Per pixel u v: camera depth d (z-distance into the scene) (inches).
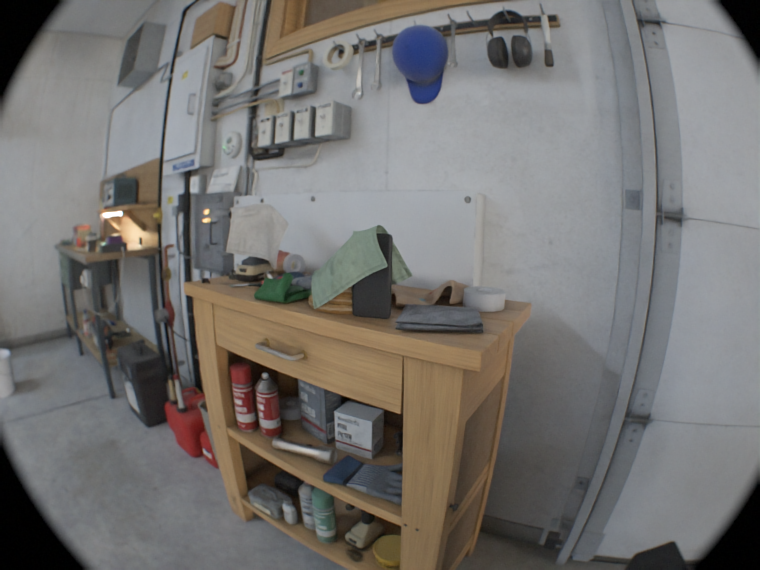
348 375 29.86
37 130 84.09
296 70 51.24
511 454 42.75
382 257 28.11
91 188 111.34
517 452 42.30
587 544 35.10
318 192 49.55
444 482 26.20
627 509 32.54
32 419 51.63
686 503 28.03
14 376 65.66
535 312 39.91
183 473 53.31
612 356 35.52
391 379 27.71
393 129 46.47
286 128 50.57
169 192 79.06
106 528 33.80
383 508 30.41
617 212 33.92
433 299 34.61
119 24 93.85
